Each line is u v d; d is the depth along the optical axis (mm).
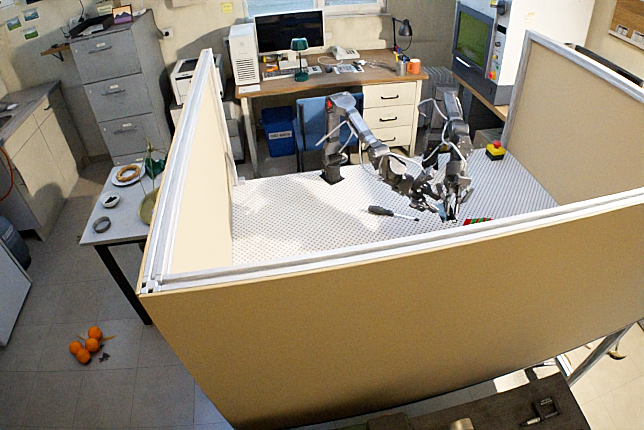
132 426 1503
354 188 1594
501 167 1668
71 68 2736
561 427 716
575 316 781
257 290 478
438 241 504
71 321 1959
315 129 2337
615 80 1017
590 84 1157
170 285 465
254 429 835
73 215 2733
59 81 2740
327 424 1527
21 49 2519
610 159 1127
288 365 628
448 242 502
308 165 3088
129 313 2016
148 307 465
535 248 543
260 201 1556
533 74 1471
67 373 1695
